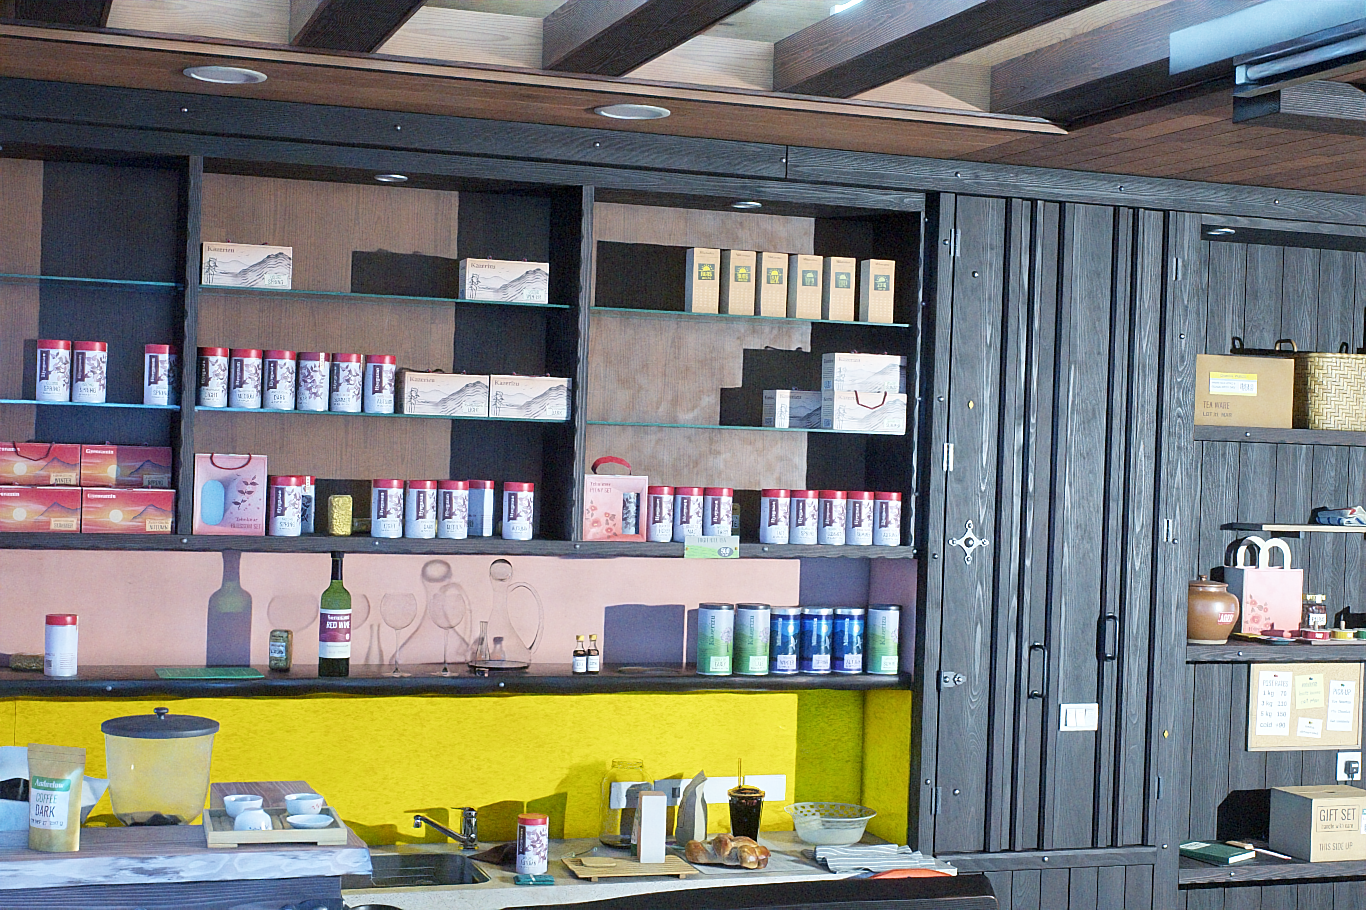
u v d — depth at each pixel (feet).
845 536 16.999
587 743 17.144
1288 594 18.962
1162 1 14.057
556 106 14.850
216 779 16.117
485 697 16.841
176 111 14.743
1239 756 19.282
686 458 17.350
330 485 16.335
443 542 15.653
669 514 16.370
